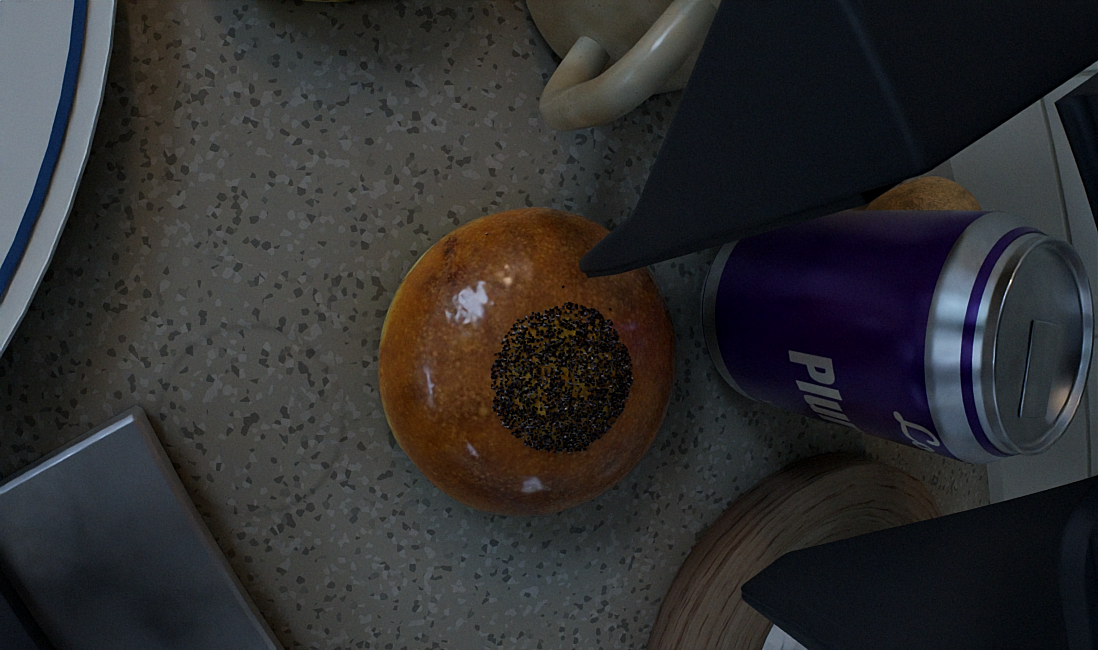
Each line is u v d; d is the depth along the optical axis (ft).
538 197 0.784
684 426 0.888
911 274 0.582
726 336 0.798
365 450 0.739
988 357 0.521
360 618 0.753
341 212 0.705
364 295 0.723
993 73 0.171
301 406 0.709
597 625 0.871
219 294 0.666
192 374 0.663
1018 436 0.559
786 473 0.939
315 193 0.693
